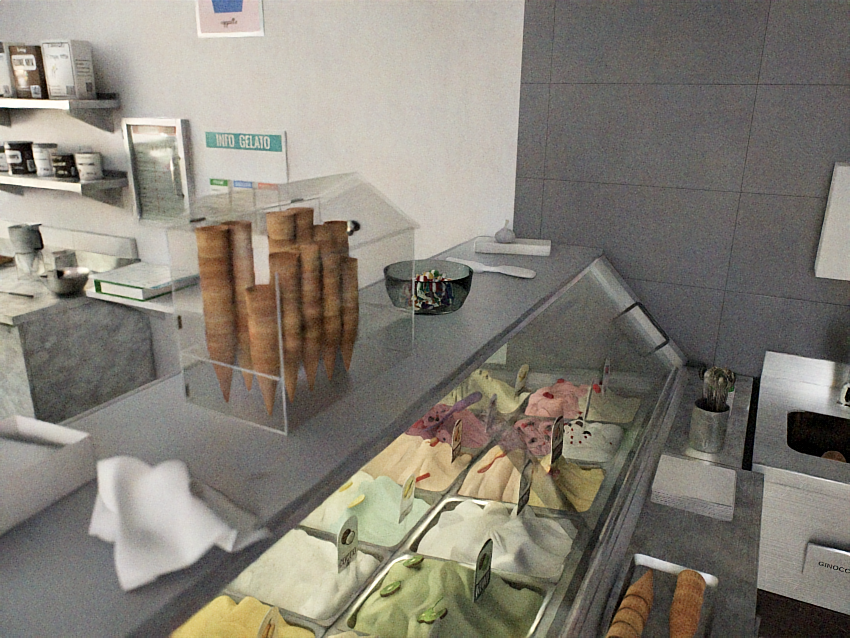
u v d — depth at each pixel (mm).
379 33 2377
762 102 1913
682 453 1663
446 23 2259
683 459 1570
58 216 3443
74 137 3227
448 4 2238
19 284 3162
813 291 1988
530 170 2270
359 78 2461
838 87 1824
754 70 1900
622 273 2227
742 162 1978
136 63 2922
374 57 2411
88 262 3401
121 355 3229
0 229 3622
